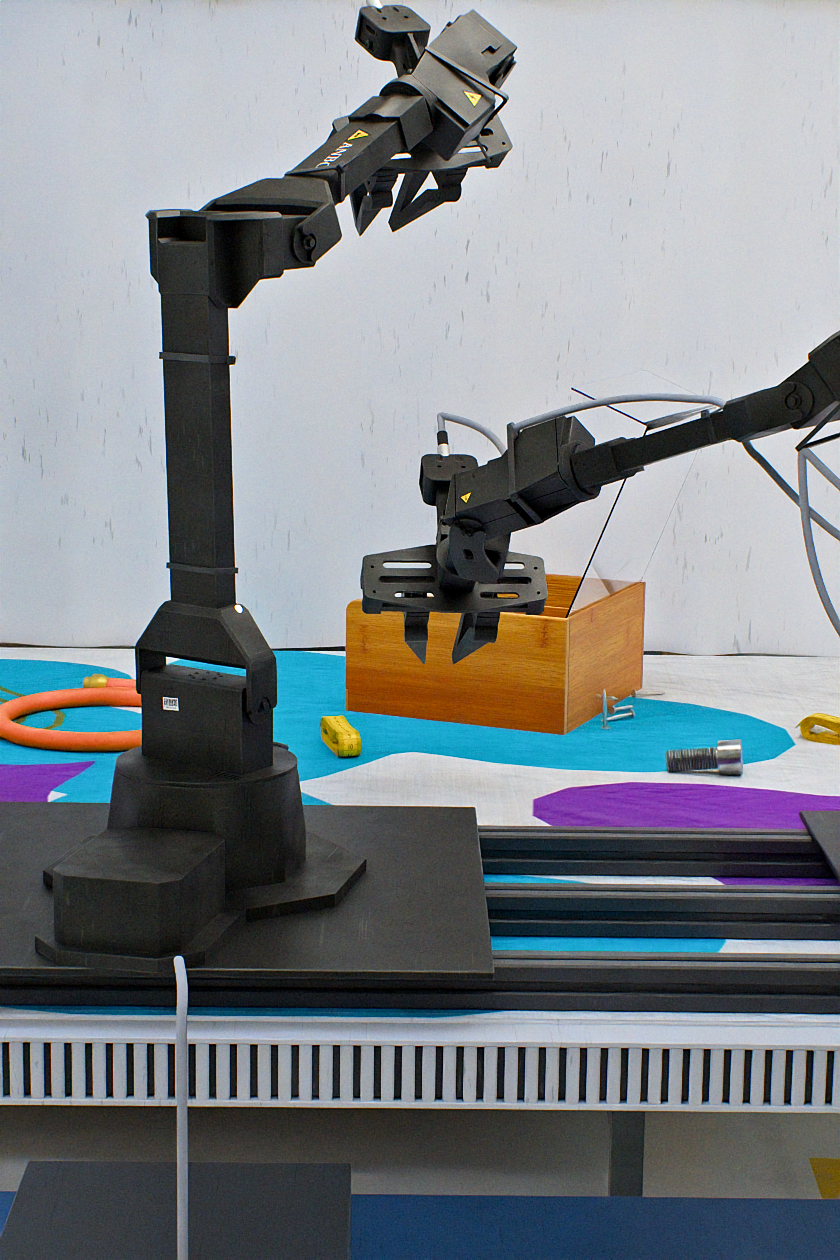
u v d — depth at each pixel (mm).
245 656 1570
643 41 2469
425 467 1969
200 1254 2075
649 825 1916
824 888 1652
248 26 2472
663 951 1609
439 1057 1455
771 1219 2607
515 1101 1458
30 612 2590
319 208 1574
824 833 1766
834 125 2490
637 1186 2930
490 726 2244
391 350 2541
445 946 1499
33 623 2591
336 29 2473
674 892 1638
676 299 2529
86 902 1454
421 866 1669
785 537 2573
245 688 1577
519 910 1630
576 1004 1490
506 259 2509
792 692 2409
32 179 2497
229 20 2474
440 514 1953
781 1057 1453
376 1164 3289
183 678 1604
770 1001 1491
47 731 2129
